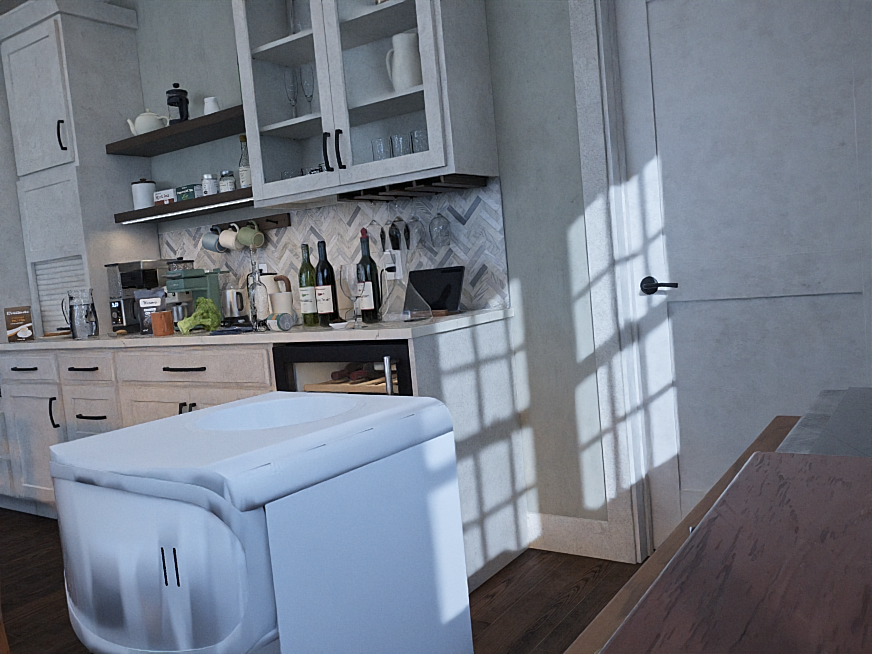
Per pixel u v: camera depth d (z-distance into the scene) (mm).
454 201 2885
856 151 2223
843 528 265
